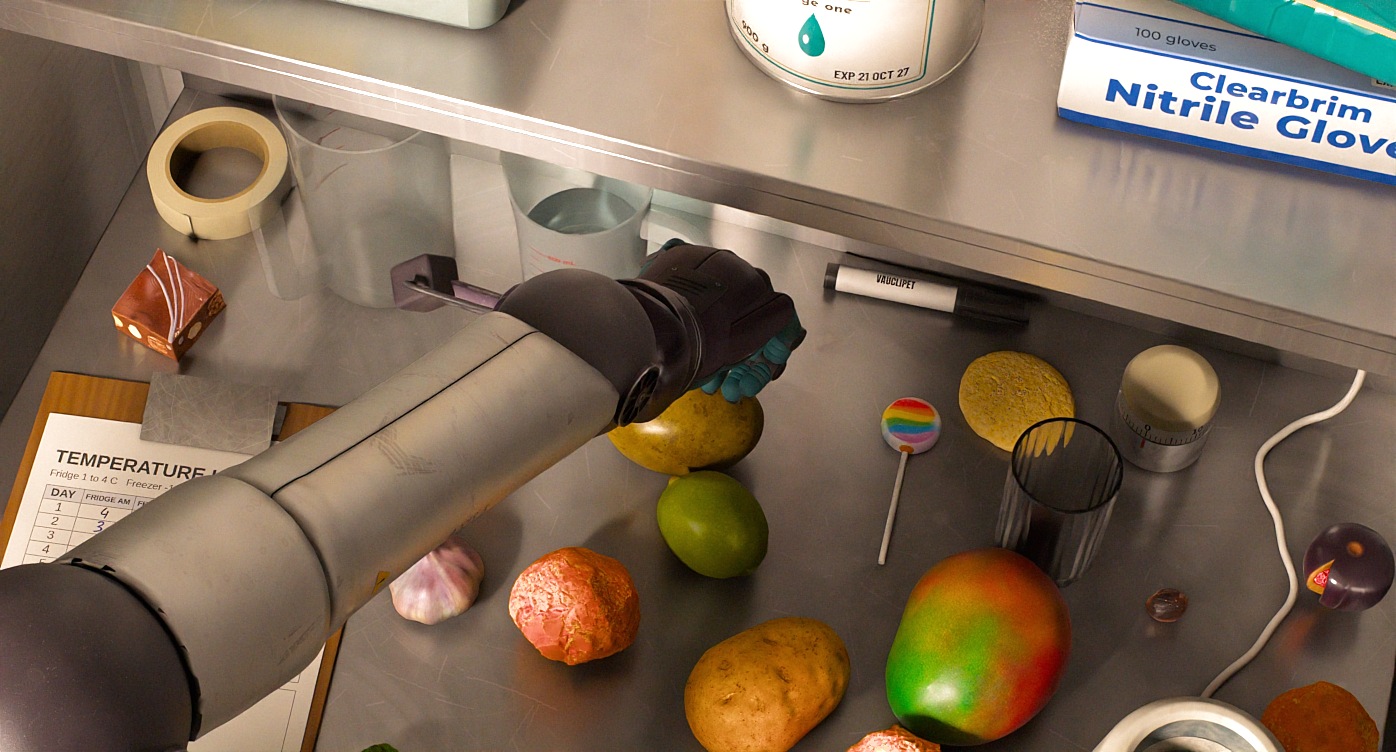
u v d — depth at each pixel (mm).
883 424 1522
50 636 773
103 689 773
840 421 1534
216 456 1512
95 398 1537
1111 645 1446
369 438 936
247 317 1576
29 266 1645
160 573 824
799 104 1132
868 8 1079
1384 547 1419
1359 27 1035
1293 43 1060
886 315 1580
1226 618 1457
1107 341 1570
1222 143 1112
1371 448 1525
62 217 1678
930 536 1488
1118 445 1517
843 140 1120
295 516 883
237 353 1560
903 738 1334
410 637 1447
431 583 1423
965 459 1519
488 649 1443
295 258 1603
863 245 1596
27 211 1620
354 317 1577
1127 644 1447
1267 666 1438
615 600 1397
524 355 1018
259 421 1516
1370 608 1460
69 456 1511
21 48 1546
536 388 1012
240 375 1551
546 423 1014
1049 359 1562
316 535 884
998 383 1540
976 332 1573
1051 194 1104
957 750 1408
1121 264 1082
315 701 1420
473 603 1460
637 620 1418
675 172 1126
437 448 954
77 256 1720
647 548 1482
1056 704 1425
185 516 854
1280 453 1523
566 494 1503
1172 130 1114
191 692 829
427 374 988
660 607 1460
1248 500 1503
